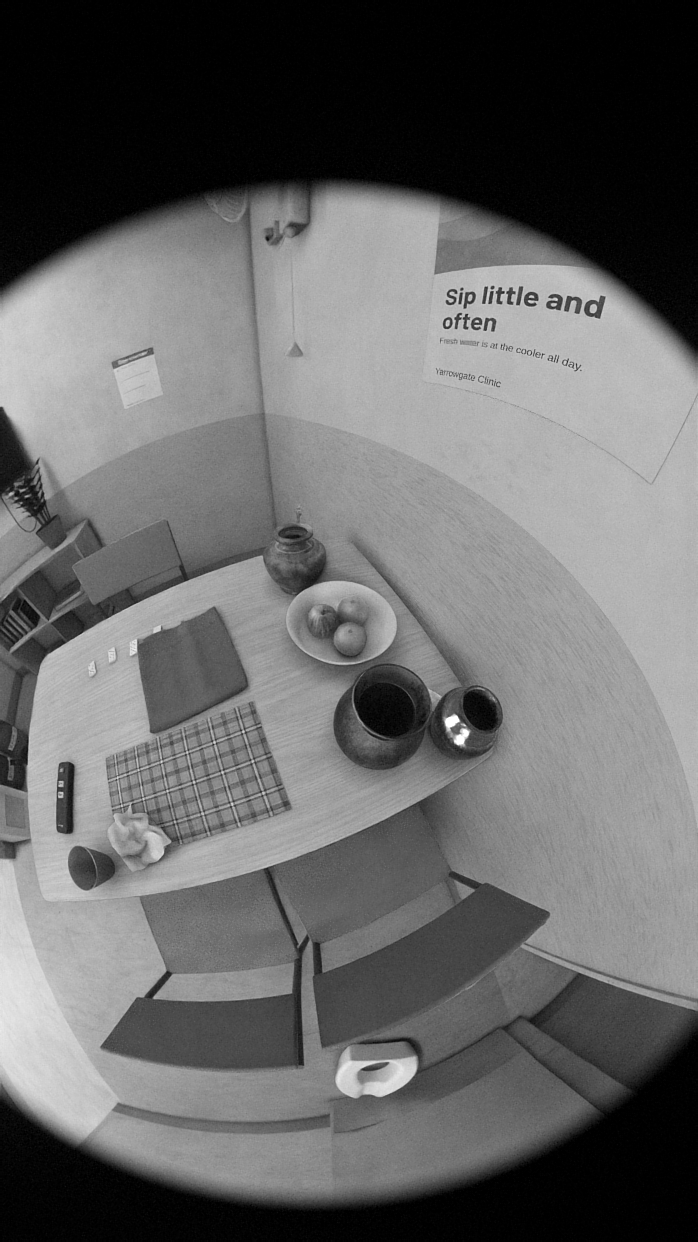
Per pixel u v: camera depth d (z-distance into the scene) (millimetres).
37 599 967
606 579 175
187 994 638
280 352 465
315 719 504
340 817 425
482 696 396
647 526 90
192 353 461
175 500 1189
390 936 829
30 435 347
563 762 321
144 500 1086
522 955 661
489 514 309
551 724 338
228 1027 227
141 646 563
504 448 211
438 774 453
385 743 361
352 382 359
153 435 783
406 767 461
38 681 555
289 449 887
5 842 772
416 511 466
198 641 573
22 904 654
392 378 272
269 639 588
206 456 1036
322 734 491
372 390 336
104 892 331
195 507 1292
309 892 594
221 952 497
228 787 443
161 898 557
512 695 417
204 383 643
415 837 655
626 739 194
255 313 345
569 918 272
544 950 325
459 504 355
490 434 214
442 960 281
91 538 1028
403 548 571
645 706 159
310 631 569
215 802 431
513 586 334
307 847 402
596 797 251
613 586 168
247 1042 191
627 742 192
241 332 433
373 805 433
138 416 646
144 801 424
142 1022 192
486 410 188
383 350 226
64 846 360
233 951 502
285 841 407
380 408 359
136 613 647
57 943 605
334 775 457
